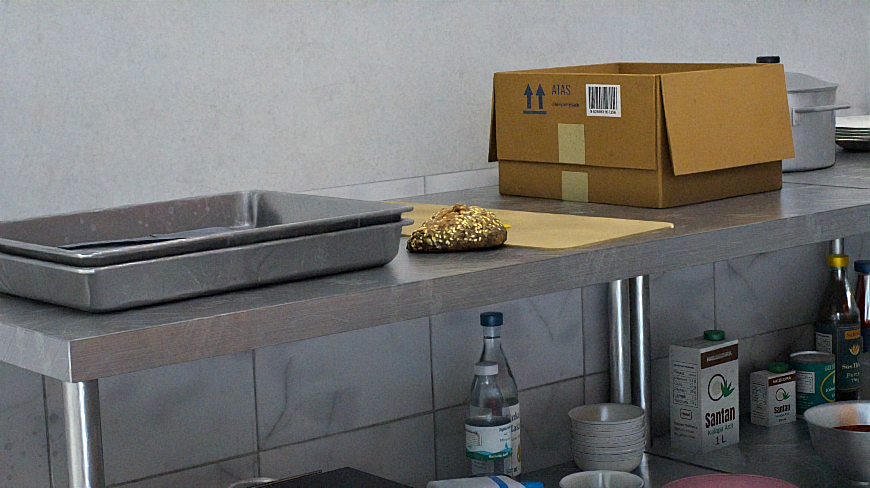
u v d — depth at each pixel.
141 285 1.611
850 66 3.045
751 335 2.940
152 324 1.541
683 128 2.181
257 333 1.604
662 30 2.739
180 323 1.551
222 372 2.273
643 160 2.192
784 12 2.921
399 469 2.477
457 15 2.471
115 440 2.181
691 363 2.677
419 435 2.495
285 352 2.334
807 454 2.660
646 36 2.717
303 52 2.309
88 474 1.514
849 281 3.097
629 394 2.693
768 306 2.962
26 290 1.674
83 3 2.100
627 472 2.544
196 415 2.253
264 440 2.324
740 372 2.931
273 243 1.692
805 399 2.868
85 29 2.104
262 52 2.268
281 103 2.294
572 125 2.279
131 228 1.917
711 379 2.686
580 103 2.263
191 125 2.210
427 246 1.892
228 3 2.229
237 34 2.242
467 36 2.487
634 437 2.527
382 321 1.696
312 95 2.325
